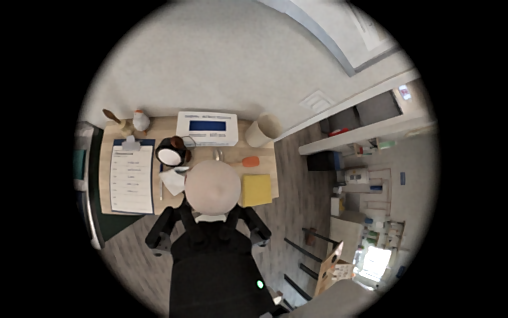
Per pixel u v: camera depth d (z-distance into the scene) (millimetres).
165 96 240
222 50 153
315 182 2137
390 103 1195
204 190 77
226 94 310
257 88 299
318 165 1802
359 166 1916
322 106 390
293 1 51
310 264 1858
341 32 84
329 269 855
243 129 506
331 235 2170
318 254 2027
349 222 1797
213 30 103
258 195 484
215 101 337
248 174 487
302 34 118
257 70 225
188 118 327
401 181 1106
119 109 186
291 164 1854
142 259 590
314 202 2056
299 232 1767
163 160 286
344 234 1844
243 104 382
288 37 129
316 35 105
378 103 1466
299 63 198
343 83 242
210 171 84
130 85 138
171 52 118
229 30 110
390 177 1353
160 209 295
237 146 481
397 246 830
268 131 510
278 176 1688
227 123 395
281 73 237
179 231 939
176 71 172
